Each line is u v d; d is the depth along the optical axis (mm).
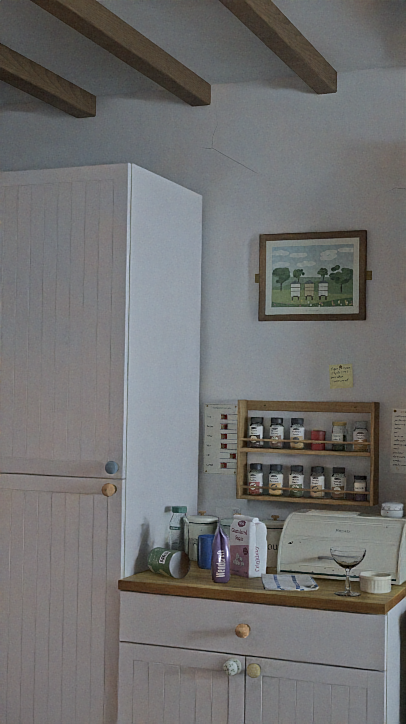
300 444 3400
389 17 2939
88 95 3724
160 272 3275
